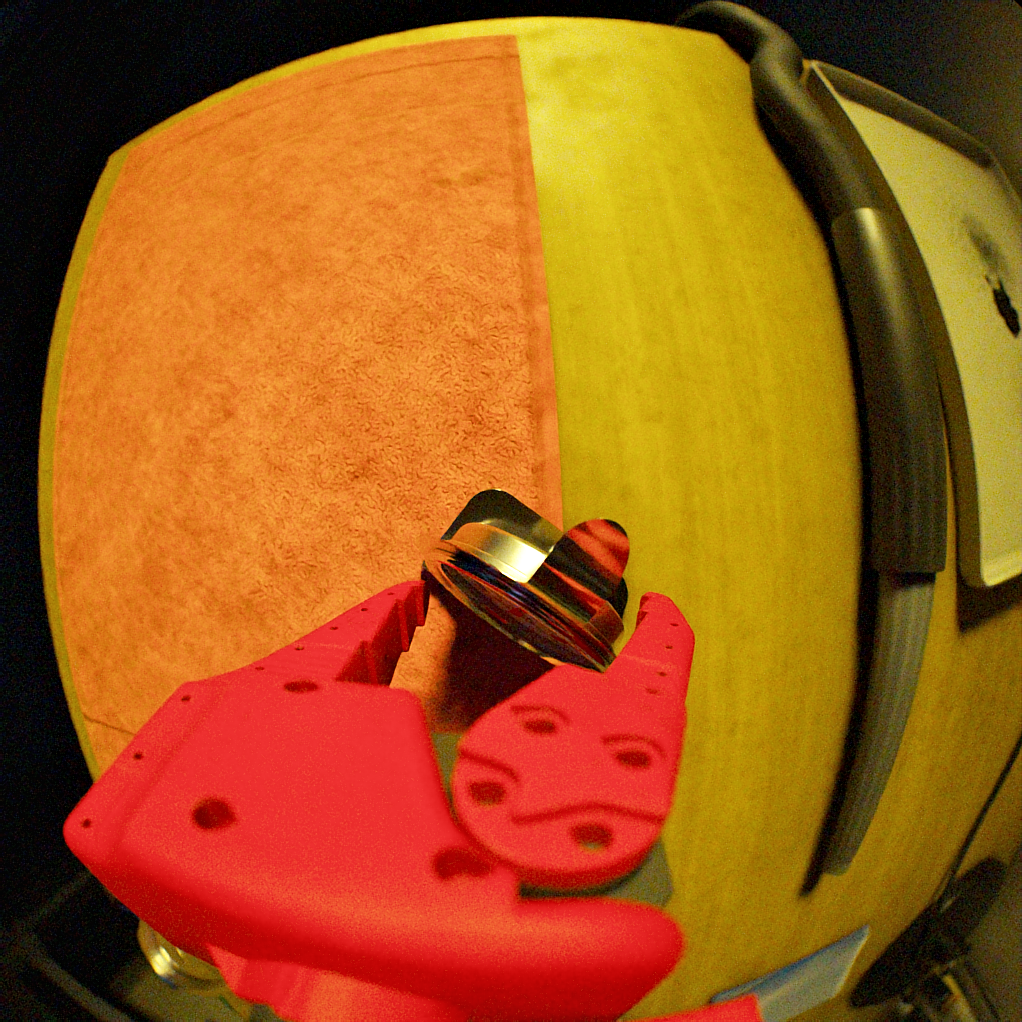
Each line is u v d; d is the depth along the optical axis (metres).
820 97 0.134
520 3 0.469
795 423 0.145
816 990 0.141
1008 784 0.140
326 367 0.147
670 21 0.543
